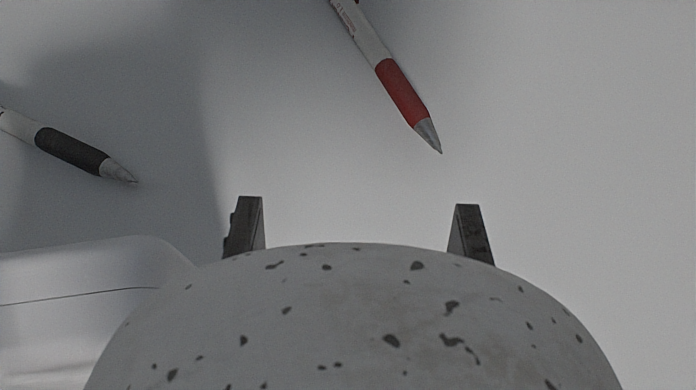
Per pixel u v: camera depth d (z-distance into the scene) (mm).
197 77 258
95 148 235
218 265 74
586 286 211
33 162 245
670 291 208
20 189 240
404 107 236
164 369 60
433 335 60
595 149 233
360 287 65
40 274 138
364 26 252
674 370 197
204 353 60
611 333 203
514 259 216
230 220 102
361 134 242
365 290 64
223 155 241
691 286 209
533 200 225
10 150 248
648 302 207
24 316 134
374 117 245
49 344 132
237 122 247
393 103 247
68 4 280
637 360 199
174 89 256
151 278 139
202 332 62
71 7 279
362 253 71
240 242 93
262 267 70
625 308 207
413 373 56
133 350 66
